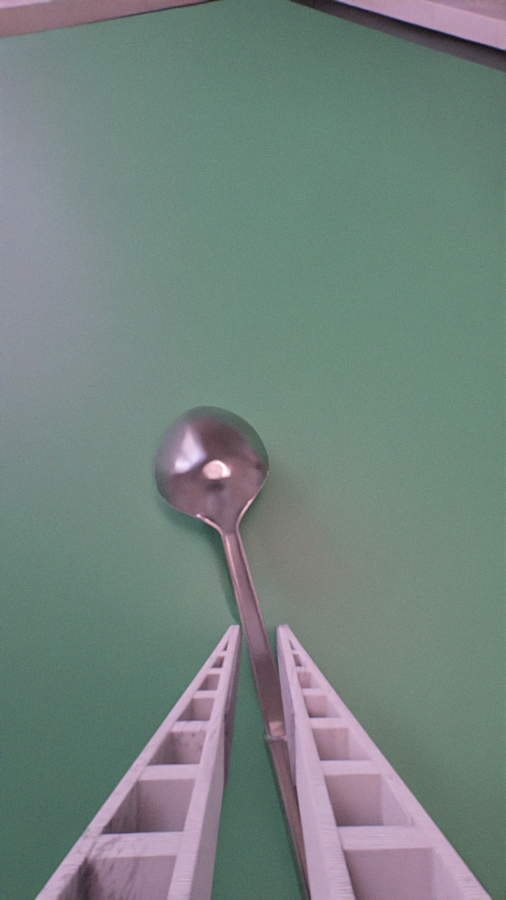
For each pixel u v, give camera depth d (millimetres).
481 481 193
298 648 118
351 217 318
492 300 268
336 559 169
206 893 52
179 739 73
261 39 554
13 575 161
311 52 533
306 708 81
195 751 72
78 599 157
